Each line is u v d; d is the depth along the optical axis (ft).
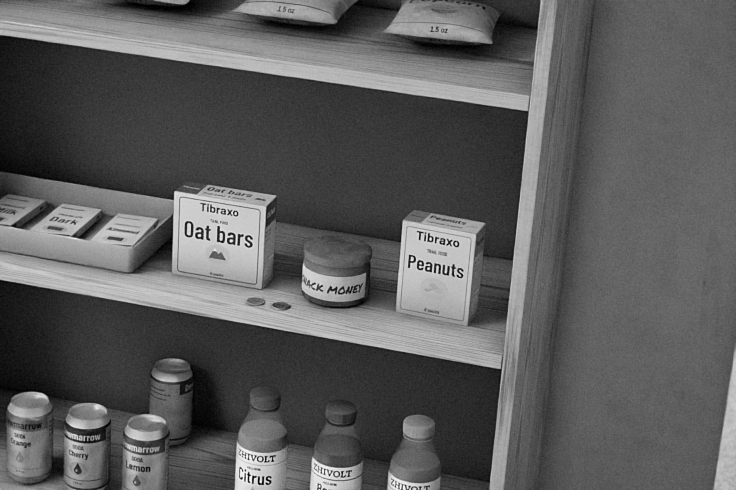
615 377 8.359
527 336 7.377
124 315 8.938
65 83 8.594
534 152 6.912
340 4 7.591
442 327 7.479
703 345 8.188
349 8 7.719
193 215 7.689
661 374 8.291
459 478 8.703
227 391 8.924
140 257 7.842
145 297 7.613
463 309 7.482
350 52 7.271
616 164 8.012
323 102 8.265
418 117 8.164
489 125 8.084
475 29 7.328
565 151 7.612
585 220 8.140
